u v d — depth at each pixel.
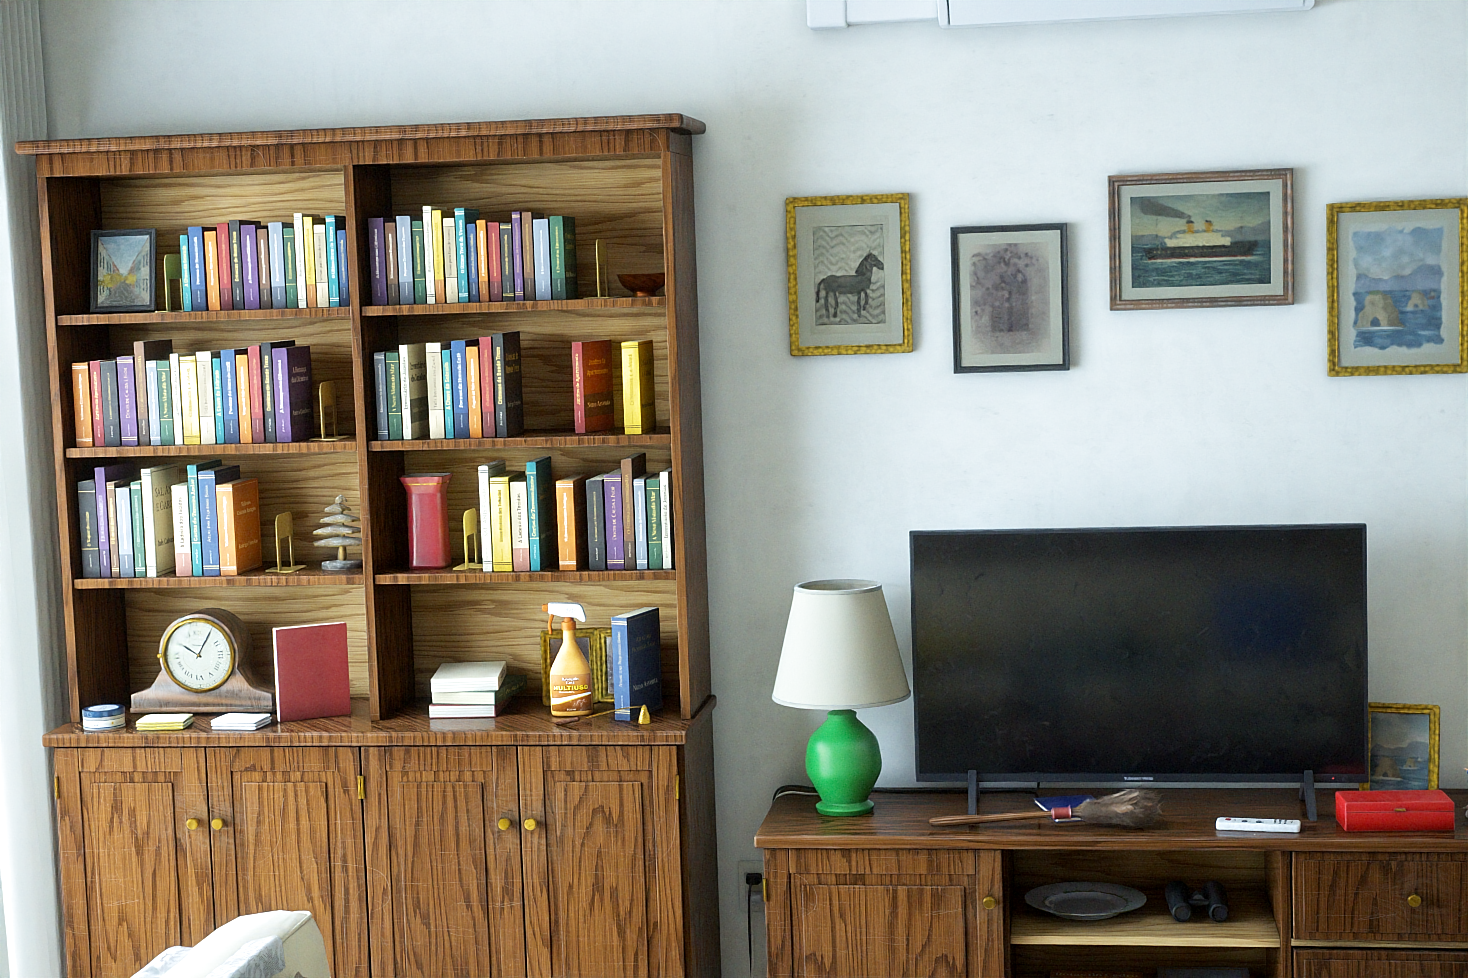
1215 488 5.155
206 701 5.303
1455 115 5.001
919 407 5.235
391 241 5.110
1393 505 5.101
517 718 5.143
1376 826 4.770
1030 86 5.127
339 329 5.393
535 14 5.276
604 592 5.361
